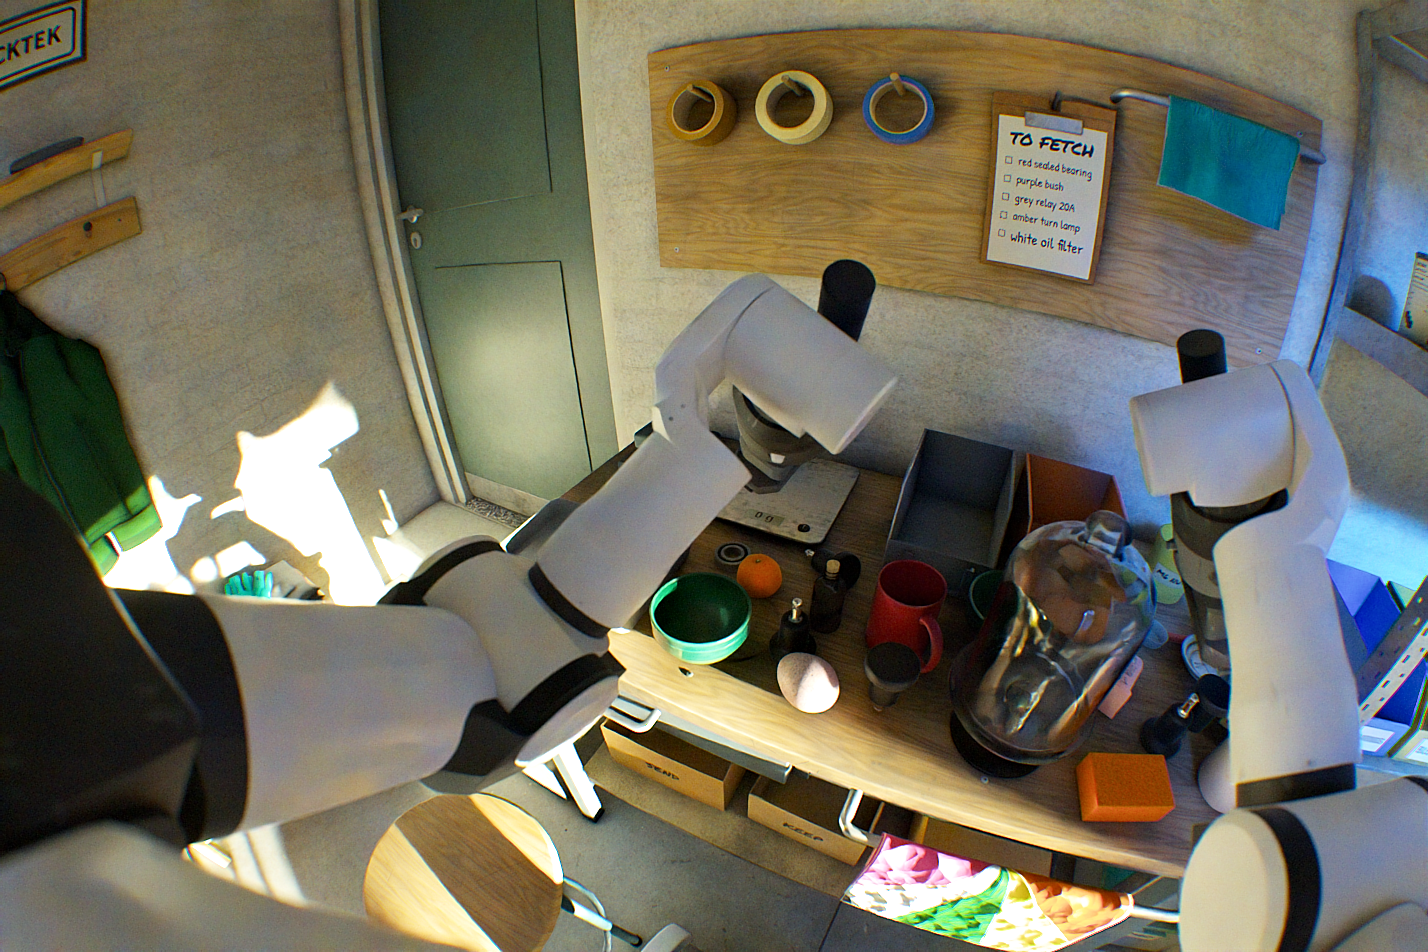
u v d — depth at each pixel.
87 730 0.053
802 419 0.321
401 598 0.254
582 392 1.301
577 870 1.098
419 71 0.981
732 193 0.796
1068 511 0.755
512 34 0.836
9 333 0.452
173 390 0.936
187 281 0.889
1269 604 0.161
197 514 1.067
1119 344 0.634
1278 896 0.078
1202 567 0.266
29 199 0.412
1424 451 0.354
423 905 0.531
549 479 1.551
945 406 0.835
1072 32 0.435
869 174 0.681
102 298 0.688
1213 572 0.260
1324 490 0.152
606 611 0.303
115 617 0.078
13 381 0.487
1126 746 0.451
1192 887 0.127
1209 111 0.347
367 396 1.512
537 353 1.301
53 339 0.565
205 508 1.088
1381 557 0.464
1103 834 0.377
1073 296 0.625
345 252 1.288
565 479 1.512
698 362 0.318
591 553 0.297
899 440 0.910
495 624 0.269
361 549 1.618
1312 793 0.108
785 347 0.306
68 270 0.579
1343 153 0.283
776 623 0.658
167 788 0.074
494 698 0.248
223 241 0.942
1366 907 0.052
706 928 0.980
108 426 0.759
